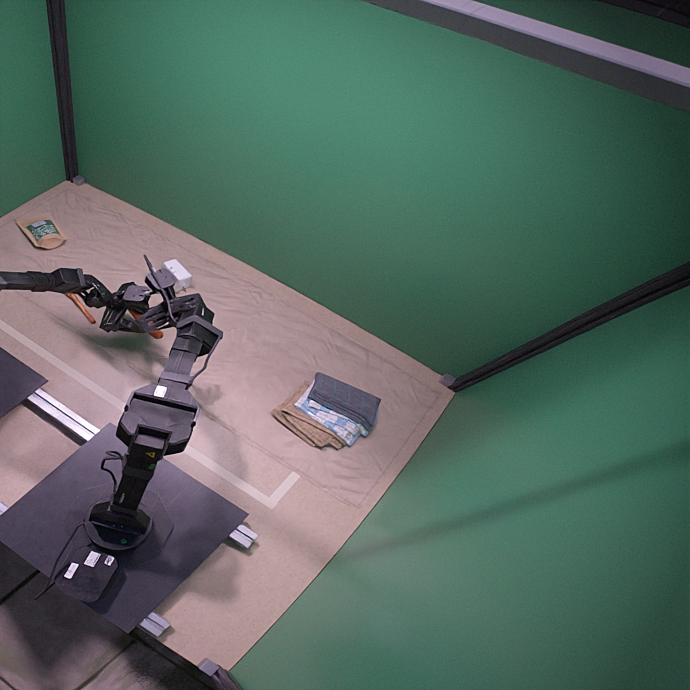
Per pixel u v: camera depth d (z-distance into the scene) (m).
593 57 0.276
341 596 0.777
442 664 0.448
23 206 1.429
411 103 0.684
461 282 0.918
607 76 0.280
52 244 1.323
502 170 0.679
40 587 1.599
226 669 0.848
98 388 1.141
